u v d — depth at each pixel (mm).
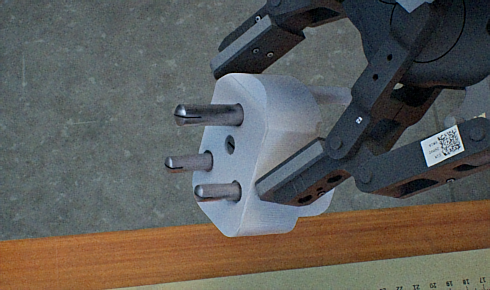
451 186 1568
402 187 445
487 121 407
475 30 416
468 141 411
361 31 450
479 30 415
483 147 407
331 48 1650
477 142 409
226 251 702
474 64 416
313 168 460
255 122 471
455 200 1559
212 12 1665
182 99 1602
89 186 1539
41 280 687
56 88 1599
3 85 1596
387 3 442
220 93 494
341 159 447
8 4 1652
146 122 1584
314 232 710
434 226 716
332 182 464
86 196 1532
